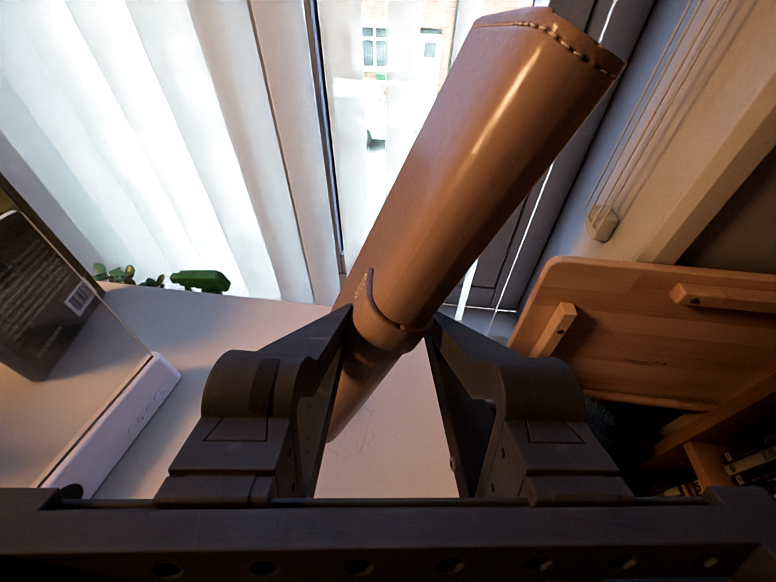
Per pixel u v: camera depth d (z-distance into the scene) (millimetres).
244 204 632
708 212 364
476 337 111
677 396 602
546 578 56
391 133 460
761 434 473
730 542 54
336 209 752
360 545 50
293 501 59
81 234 714
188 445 63
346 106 463
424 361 375
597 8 451
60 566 51
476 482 96
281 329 402
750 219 380
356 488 282
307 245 619
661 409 698
